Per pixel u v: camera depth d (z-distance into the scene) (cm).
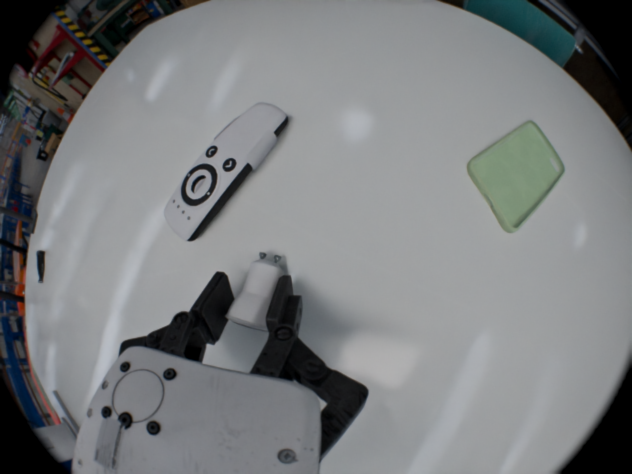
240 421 5.5
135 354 7.4
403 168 16.6
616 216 10.3
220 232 17.8
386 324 14.6
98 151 24.9
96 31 51.6
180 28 30.7
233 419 5.5
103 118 27.5
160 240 18.7
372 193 16.6
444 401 12.4
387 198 16.3
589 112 13.4
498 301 13.4
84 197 23.3
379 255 15.6
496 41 18.5
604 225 11.1
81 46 49.1
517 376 11.4
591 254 11.4
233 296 15.5
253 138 16.8
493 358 12.4
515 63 17.2
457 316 13.8
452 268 14.6
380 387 13.6
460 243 14.8
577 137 13.8
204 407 5.7
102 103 29.8
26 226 168.2
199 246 17.8
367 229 16.1
